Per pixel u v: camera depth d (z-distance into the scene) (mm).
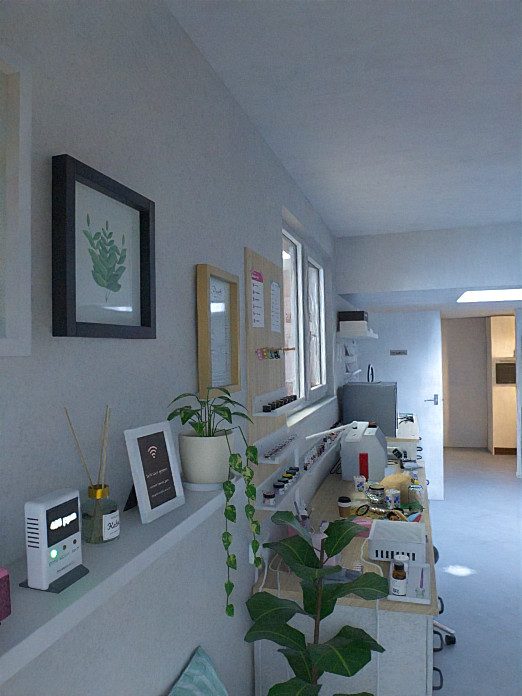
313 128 1999
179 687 1160
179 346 1287
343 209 3199
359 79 1626
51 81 830
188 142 1363
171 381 1240
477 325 7786
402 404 5261
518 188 2787
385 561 1949
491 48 1442
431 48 1448
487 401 7672
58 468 834
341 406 4148
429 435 5169
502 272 3648
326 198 2956
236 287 1595
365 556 2004
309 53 1474
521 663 2394
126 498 1031
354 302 4795
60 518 656
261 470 1907
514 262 3622
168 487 974
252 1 1237
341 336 3921
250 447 1112
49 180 826
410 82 1645
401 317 5263
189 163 1367
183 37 1340
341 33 1376
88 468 912
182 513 946
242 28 1347
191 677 1195
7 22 731
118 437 1010
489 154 2283
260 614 1369
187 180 1353
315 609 1531
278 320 2193
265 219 2082
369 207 3160
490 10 1268
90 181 871
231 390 1529
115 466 996
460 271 3737
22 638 522
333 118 1912
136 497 981
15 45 748
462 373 7854
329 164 2403
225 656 1536
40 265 804
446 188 2788
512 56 1482
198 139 1429
